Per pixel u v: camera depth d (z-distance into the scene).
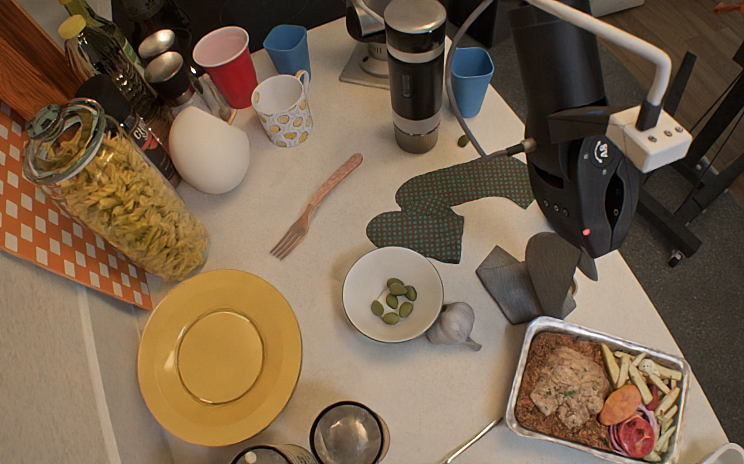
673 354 0.447
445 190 0.616
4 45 0.408
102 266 0.520
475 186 0.613
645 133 0.204
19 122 0.456
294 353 0.453
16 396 0.314
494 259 0.566
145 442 0.469
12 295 0.363
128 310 0.583
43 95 0.467
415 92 0.521
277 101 0.680
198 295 0.496
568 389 0.454
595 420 0.446
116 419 0.435
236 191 0.660
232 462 0.401
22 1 0.550
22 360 0.341
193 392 0.459
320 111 0.705
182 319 0.491
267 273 0.598
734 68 1.777
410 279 0.546
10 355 0.328
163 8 0.903
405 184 0.628
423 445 0.487
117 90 0.496
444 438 0.487
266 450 0.405
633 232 1.493
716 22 1.930
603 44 1.899
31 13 0.575
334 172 0.634
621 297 0.526
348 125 0.686
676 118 1.680
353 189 0.637
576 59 0.276
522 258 0.565
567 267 0.421
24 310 0.373
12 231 0.382
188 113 0.571
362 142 0.669
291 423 0.514
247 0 0.863
